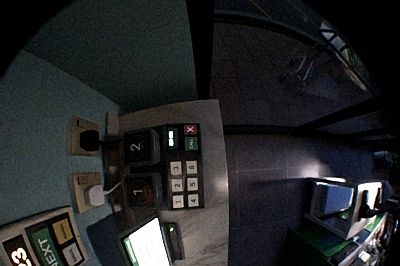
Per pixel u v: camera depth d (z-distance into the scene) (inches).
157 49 7.04
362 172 33.96
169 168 13.51
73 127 7.45
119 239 8.93
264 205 46.77
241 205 47.86
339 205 32.36
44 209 5.29
